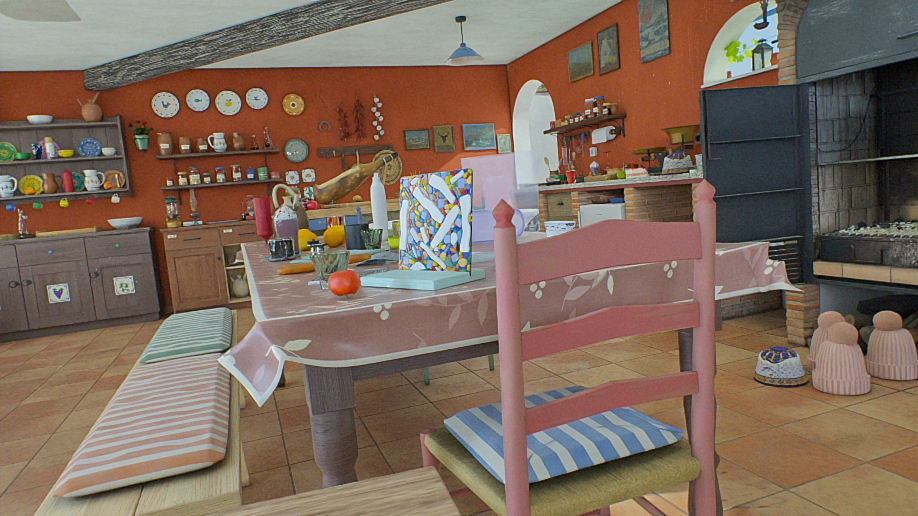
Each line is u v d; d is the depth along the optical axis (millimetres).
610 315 892
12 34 4457
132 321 5577
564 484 955
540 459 962
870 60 2506
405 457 2151
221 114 6077
